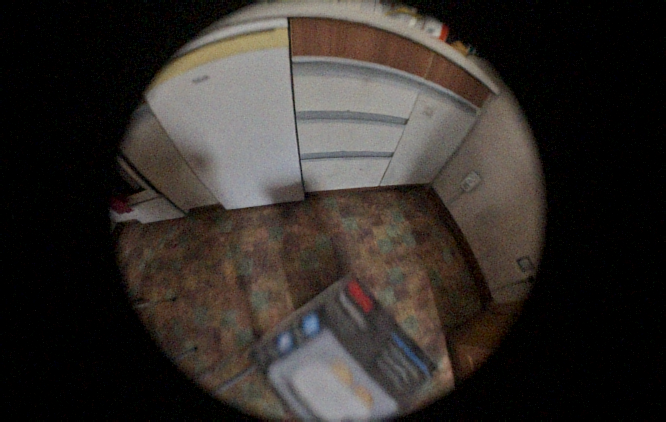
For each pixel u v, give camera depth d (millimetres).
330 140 528
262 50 221
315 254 676
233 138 421
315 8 146
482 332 289
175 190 520
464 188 640
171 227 673
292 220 784
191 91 236
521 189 318
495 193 463
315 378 116
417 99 396
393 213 854
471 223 631
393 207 883
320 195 907
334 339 151
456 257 673
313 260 657
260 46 210
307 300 544
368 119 480
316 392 102
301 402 91
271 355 130
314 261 654
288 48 241
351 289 196
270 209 820
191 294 472
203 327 396
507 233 402
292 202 861
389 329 158
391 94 384
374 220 814
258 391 277
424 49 236
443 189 836
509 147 339
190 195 584
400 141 572
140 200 440
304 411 82
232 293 521
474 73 250
